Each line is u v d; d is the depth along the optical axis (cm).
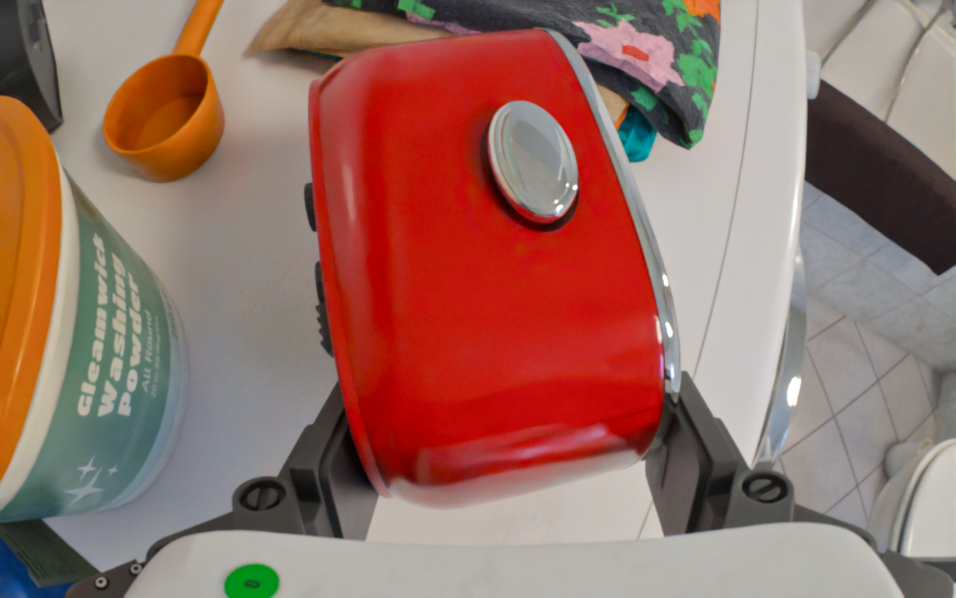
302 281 20.4
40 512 10.8
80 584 6.7
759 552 5.3
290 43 21.2
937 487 59.2
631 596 5.0
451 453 9.9
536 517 18.3
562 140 10.3
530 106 10.5
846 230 90.2
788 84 26.1
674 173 23.2
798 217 23.6
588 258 10.1
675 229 22.3
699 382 20.2
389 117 10.8
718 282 21.6
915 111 104.6
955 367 106.6
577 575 5.4
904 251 84.9
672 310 10.1
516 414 9.8
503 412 9.8
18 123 9.6
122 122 20.0
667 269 21.6
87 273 11.2
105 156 21.6
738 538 5.6
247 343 19.4
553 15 19.4
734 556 5.4
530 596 5.2
